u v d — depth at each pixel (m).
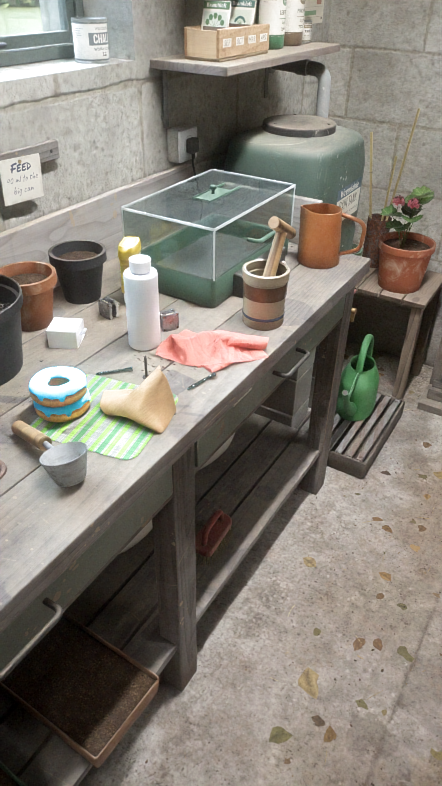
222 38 1.458
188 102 1.717
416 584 1.798
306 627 1.674
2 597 0.746
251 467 1.911
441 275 2.466
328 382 1.827
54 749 1.215
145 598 1.508
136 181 1.612
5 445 0.981
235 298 1.432
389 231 2.585
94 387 1.116
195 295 1.388
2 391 1.105
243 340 1.221
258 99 2.041
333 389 1.847
